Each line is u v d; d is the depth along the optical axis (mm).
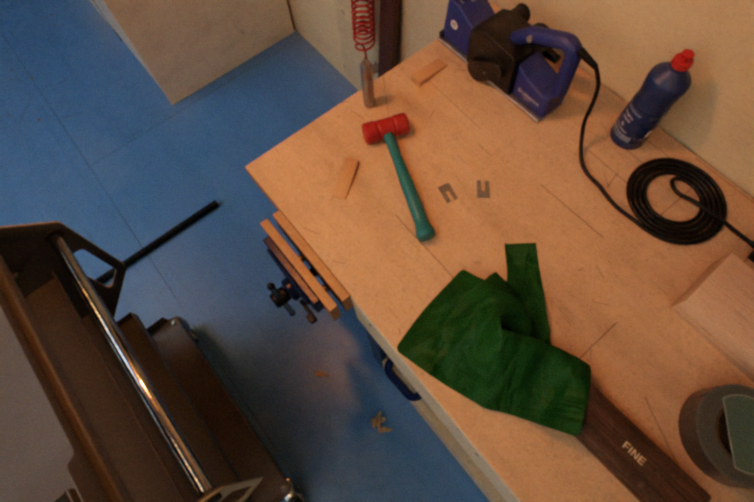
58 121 2190
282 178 981
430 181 967
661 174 949
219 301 1816
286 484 1445
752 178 909
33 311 1071
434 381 809
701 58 848
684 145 985
